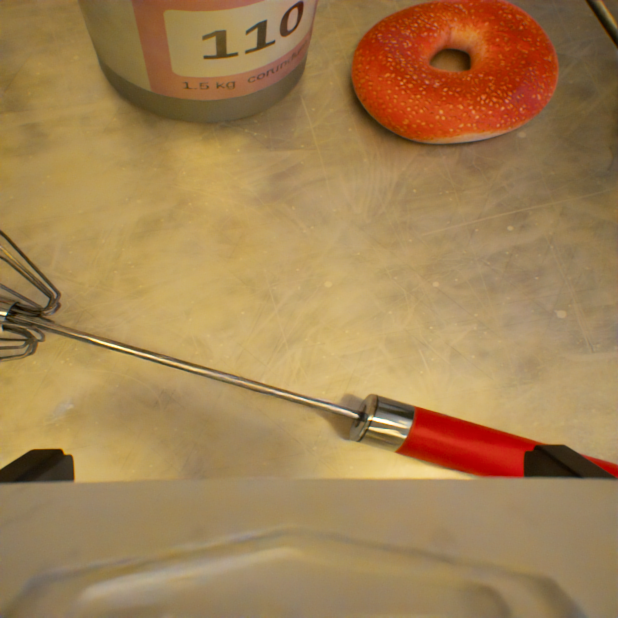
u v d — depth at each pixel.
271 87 0.325
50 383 0.301
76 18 0.352
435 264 0.330
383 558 0.060
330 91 0.352
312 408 0.307
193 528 0.068
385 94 0.328
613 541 0.065
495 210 0.340
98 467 0.293
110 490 0.081
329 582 0.058
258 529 0.068
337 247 0.329
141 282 0.317
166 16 0.260
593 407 0.317
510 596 0.053
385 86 0.327
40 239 0.319
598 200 0.346
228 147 0.339
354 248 0.329
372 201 0.337
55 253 0.317
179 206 0.328
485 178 0.345
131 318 0.312
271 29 0.280
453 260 0.331
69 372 0.303
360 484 0.083
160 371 0.306
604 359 0.323
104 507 0.075
